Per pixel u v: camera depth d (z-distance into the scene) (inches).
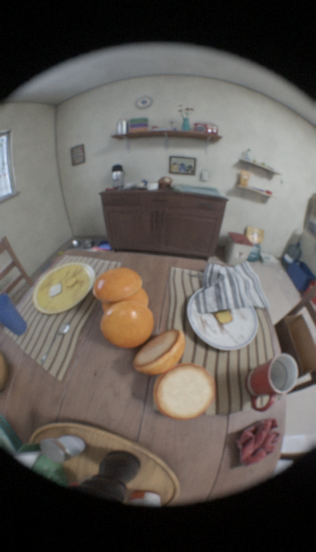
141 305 10.29
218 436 4.87
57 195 63.96
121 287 9.94
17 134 16.85
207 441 4.68
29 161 34.21
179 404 6.34
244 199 57.57
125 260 20.62
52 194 59.72
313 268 49.09
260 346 10.37
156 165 54.66
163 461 3.19
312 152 21.99
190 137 42.28
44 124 27.01
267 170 43.31
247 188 48.54
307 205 45.44
